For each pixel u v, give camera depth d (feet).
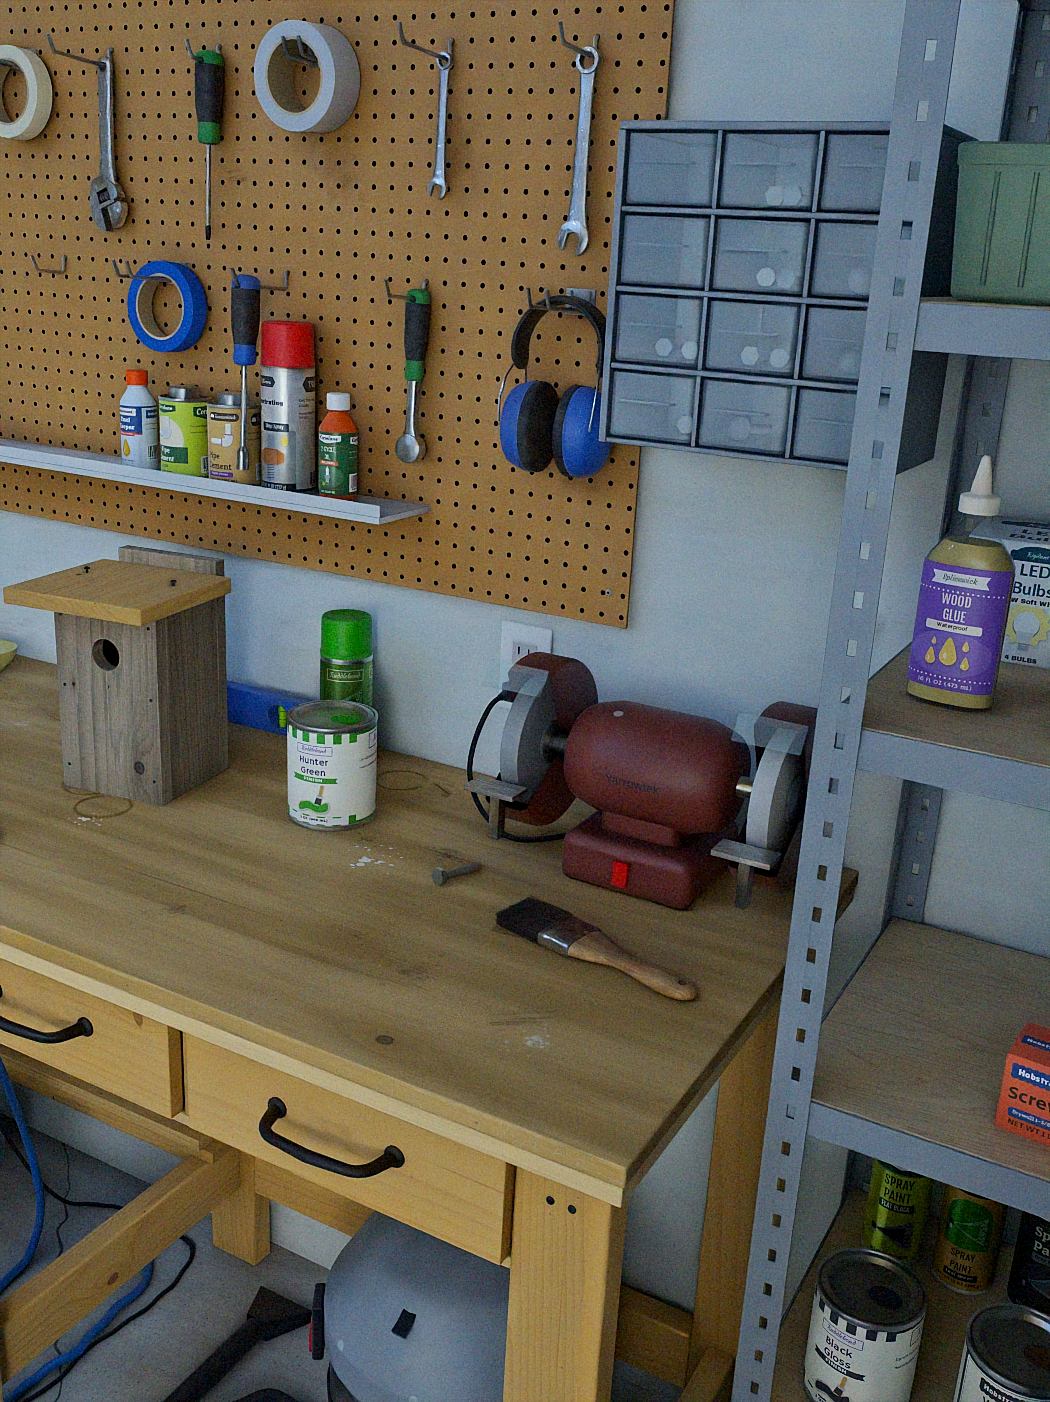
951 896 4.830
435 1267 5.007
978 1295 4.757
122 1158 7.606
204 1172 6.563
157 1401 6.144
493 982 4.072
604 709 4.697
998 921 4.769
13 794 5.227
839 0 4.261
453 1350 4.871
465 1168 3.703
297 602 5.960
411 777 5.601
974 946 4.722
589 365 4.915
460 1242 3.784
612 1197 3.323
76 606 4.836
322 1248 6.970
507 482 5.205
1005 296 3.250
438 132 4.907
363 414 5.450
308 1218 6.964
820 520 4.716
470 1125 3.484
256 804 5.254
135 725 5.122
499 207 4.930
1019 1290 4.672
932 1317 4.646
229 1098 4.110
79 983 4.134
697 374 4.252
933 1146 3.649
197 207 5.592
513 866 4.844
